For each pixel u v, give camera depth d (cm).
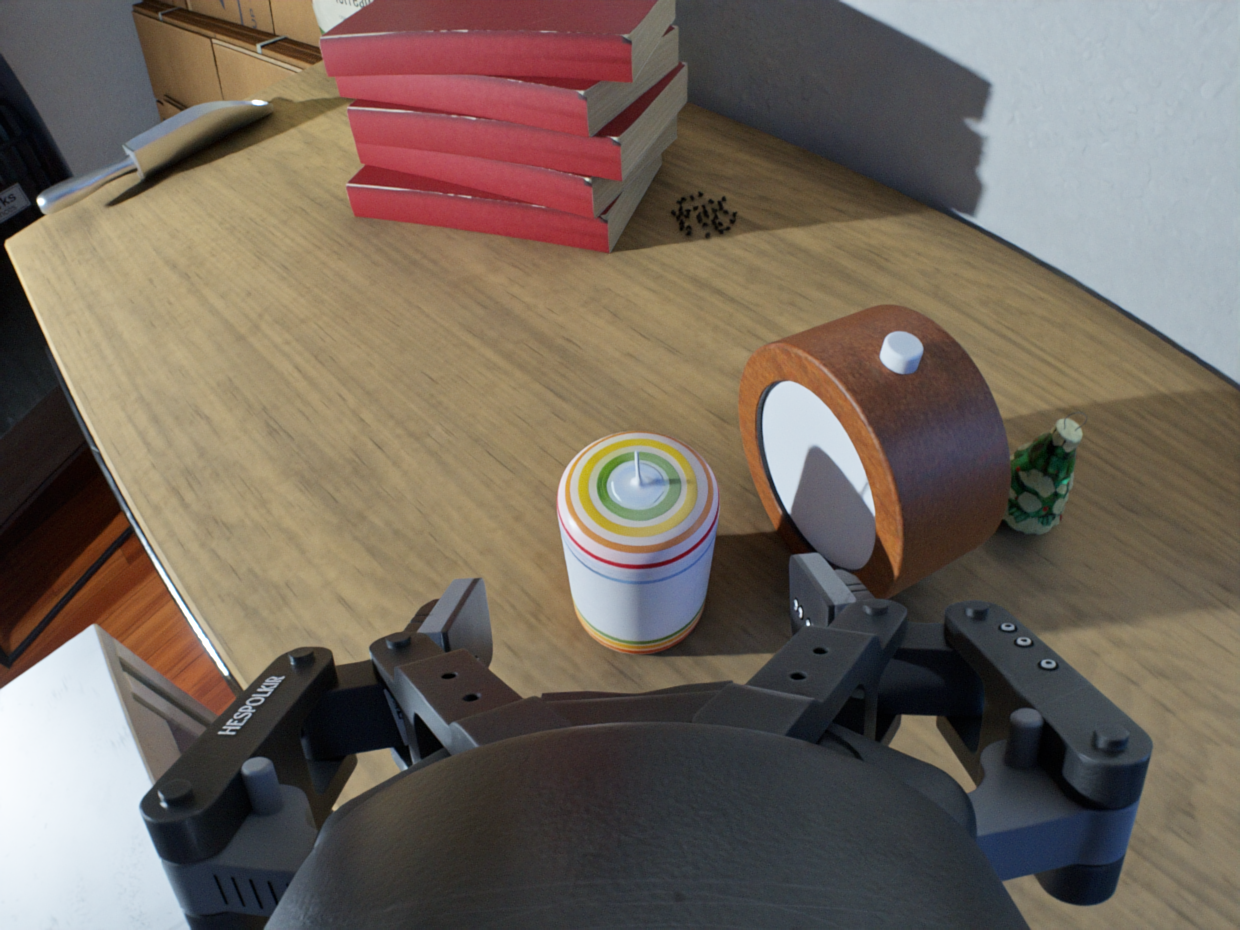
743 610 28.1
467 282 40.3
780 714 8.6
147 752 28.5
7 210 128.7
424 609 16.8
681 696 11.1
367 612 28.5
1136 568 28.1
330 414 34.9
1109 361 35.7
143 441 34.4
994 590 28.0
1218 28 26.2
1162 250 34.7
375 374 36.3
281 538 30.7
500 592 28.9
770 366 25.4
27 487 101.0
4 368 103.3
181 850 7.9
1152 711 24.2
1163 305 36.7
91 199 51.4
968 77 37.4
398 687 11.7
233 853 8.3
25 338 107.7
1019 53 34.0
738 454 32.6
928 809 5.1
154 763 28.5
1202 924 19.4
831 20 41.3
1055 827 7.7
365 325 38.6
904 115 42.4
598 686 26.5
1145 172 32.8
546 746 5.2
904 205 44.1
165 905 23.9
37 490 103.3
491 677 10.9
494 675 10.9
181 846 7.9
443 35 33.1
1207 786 22.1
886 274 39.8
